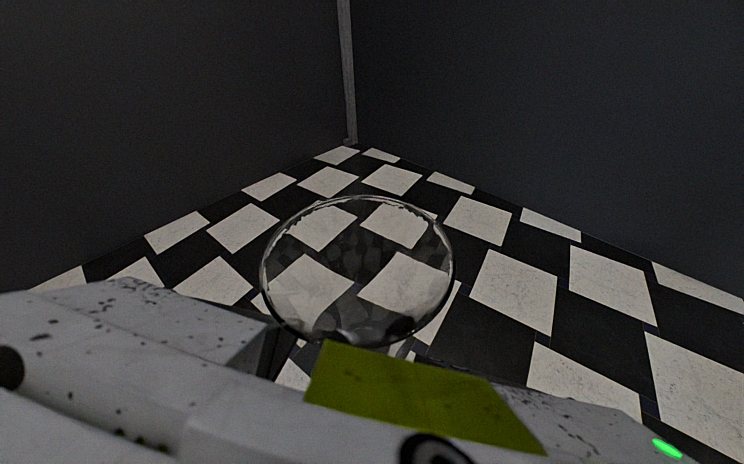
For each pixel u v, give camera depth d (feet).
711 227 0.800
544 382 0.667
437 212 1.334
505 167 1.308
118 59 0.894
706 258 0.848
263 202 1.473
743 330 0.728
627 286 0.902
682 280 0.905
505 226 1.224
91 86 0.872
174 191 1.293
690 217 0.832
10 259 0.899
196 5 0.990
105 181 1.041
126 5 0.838
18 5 0.663
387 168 1.747
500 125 1.213
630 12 0.701
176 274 1.044
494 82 1.125
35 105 0.784
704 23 0.608
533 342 0.762
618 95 0.826
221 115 1.298
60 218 0.971
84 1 0.758
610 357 0.703
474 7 1.012
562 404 0.172
